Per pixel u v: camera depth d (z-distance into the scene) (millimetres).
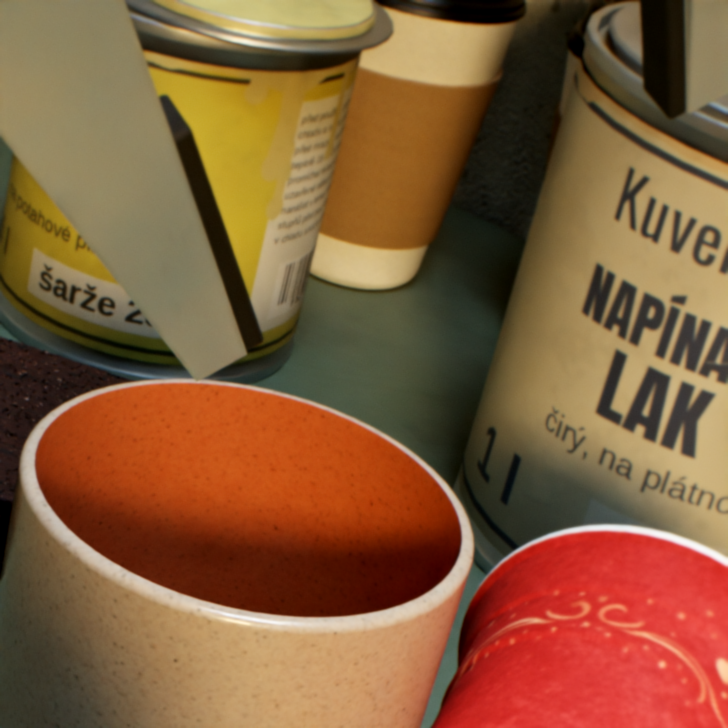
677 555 370
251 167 514
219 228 168
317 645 325
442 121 585
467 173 705
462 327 618
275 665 326
